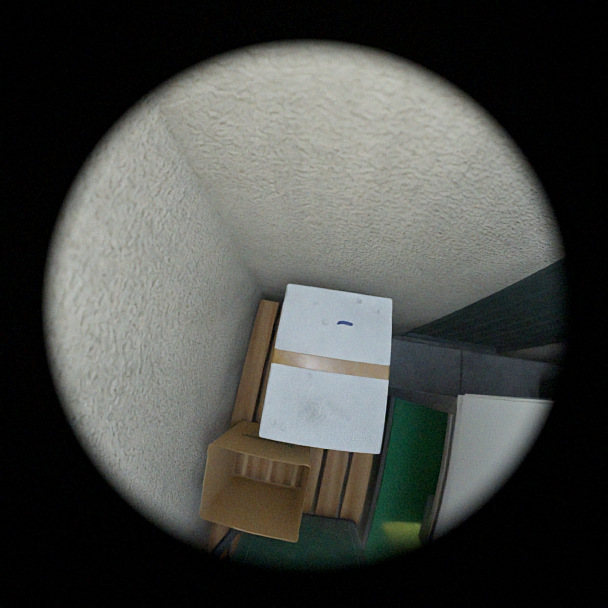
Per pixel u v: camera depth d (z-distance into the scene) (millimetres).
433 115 156
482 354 1155
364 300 519
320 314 508
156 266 265
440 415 844
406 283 526
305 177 281
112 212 174
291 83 157
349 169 253
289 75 149
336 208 331
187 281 349
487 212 246
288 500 505
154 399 292
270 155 252
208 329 457
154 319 279
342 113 181
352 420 428
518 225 242
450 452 436
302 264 550
